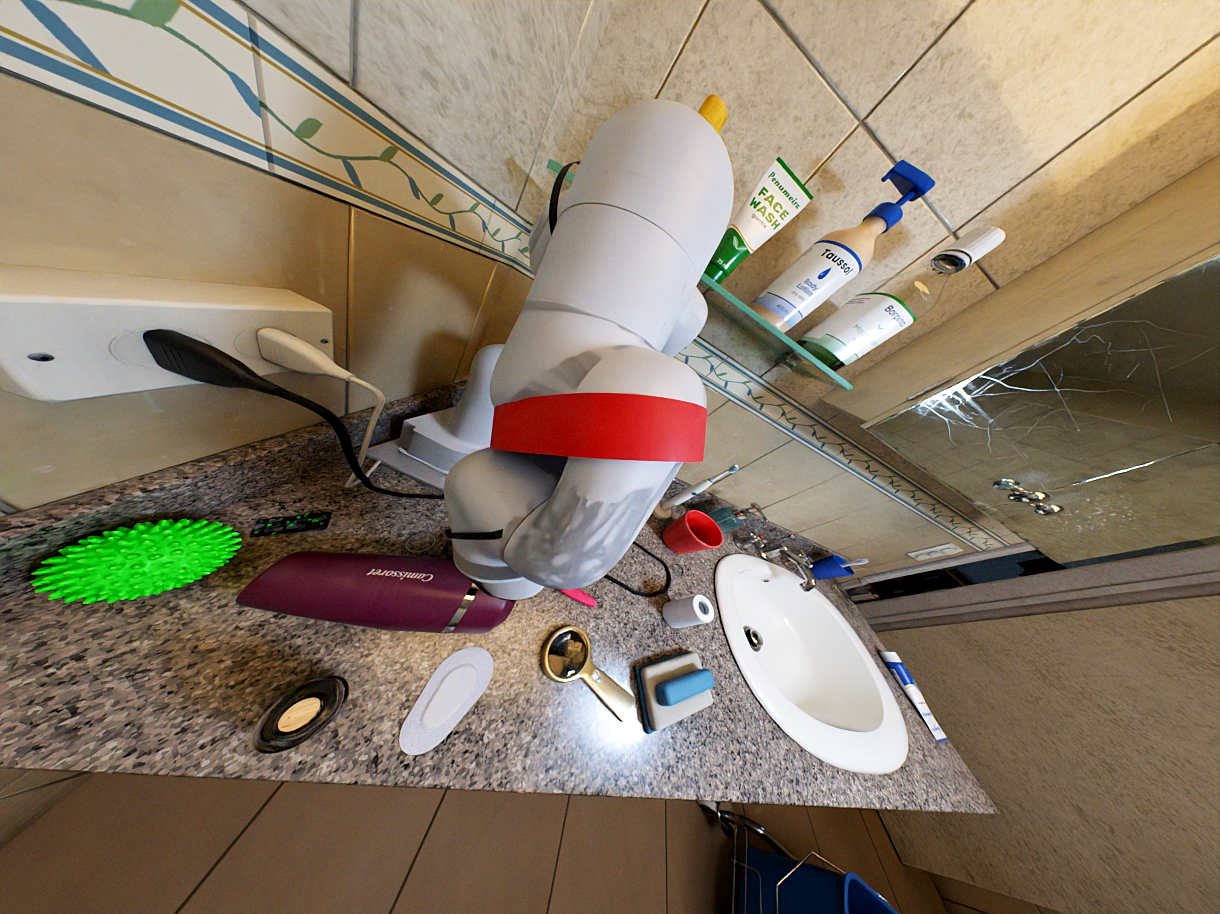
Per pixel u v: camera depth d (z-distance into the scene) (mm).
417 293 286
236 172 138
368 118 163
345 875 473
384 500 338
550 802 650
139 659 178
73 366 122
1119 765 776
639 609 402
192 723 171
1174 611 844
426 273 278
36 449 149
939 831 915
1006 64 243
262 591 197
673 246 105
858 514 711
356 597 214
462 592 248
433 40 162
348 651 227
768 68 256
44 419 144
